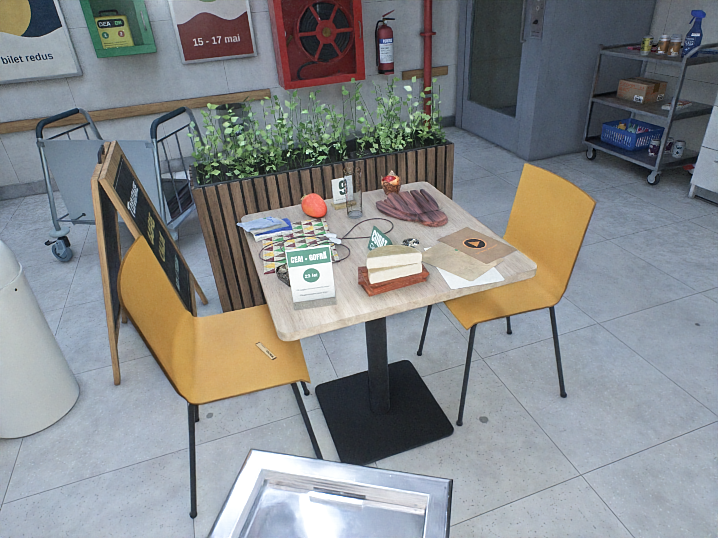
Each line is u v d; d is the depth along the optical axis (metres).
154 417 1.896
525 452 1.661
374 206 1.675
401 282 1.233
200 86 4.128
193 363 1.466
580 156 4.085
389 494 1.067
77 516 1.558
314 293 1.199
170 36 3.887
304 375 1.405
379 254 1.205
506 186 3.635
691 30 3.050
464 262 1.320
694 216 3.048
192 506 1.512
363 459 1.657
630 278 2.510
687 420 1.733
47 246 3.238
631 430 1.711
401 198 1.685
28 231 3.462
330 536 1.014
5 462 1.756
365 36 4.379
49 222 3.576
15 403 1.776
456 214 1.583
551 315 1.683
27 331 1.741
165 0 3.764
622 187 3.492
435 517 0.996
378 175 2.226
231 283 2.238
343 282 1.276
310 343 2.221
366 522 1.035
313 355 2.150
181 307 1.602
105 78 3.875
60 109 3.874
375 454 1.671
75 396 1.989
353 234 1.506
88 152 2.714
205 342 1.562
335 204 1.680
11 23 3.500
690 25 3.535
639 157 3.559
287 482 1.113
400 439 1.718
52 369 1.858
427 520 0.992
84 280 2.828
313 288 1.191
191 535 1.482
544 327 2.218
